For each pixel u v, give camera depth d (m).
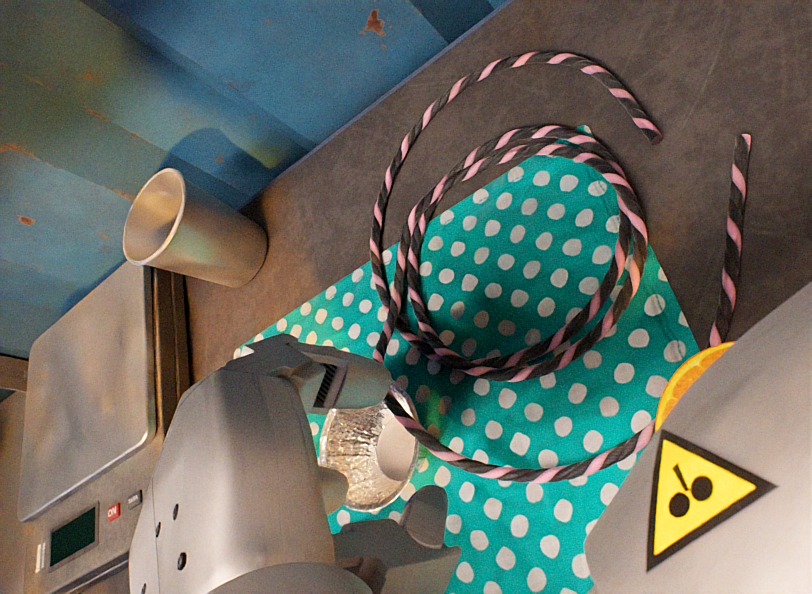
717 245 0.297
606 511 0.109
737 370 0.097
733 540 0.084
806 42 0.301
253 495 0.164
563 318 0.332
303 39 0.428
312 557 0.160
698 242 0.303
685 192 0.314
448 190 0.407
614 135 0.347
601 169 0.330
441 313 0.380
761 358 0.094
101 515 0.472
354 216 0.453
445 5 0.445
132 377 0.484
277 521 0.162
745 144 0.297
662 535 0.092
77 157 0.484
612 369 0.309
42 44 0.429
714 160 0.310
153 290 0.523
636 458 0.290
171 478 0.185
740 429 0.090
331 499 0.291
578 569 0.290
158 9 0.388
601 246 0.331
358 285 0.429
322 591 0.141
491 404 0.342
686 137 0.322
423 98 0.446
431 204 0.404
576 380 0.318
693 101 0.326
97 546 0.464
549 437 0.317
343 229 0.456
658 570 0.091
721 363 0.101
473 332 0.363
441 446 0.318
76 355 0.548
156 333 0.502
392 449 0.371
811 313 0.092
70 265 0.577
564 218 0.349
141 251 0.470
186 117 0.507
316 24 0.421
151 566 0.179
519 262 0.358
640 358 0.302
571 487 0.303
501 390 0.341
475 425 0.344
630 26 0.362
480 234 0.380
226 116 0.515
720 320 0.280
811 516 0.078
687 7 0.344
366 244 0.437
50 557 0.496
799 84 0.297
